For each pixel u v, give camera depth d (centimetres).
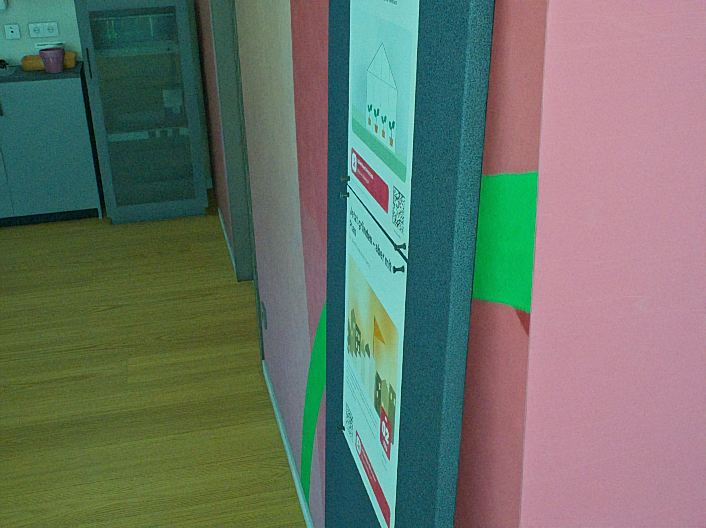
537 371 79.1
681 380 83.6
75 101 493.4
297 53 180.6
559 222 73.6
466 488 101.5
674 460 87.4
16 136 493.1
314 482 238.9
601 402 82.3
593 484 86.0
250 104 282.4
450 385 87.4
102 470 290.2
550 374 79.6
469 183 79.3
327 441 154.6
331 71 128.8
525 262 76.3
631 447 85.4
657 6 68.2
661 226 76.2
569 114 70.0
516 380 81.8
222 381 341.6
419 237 91.8
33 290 429.7
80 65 510.3
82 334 383.4
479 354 91.3
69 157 504.5
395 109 96.8
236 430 309.5
